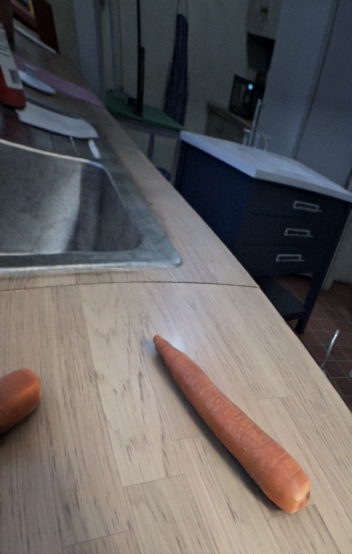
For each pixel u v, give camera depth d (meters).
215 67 2.818
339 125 2.107
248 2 2.642
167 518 0.210
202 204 1.505
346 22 1.734
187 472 0.233
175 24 2.537
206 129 3.170
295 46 1.905
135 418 0.244
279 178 1.323
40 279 0.306
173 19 2.516
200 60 2.741
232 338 0.338
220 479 0.238
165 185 0.605
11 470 0.190
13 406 0.191
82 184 0.606
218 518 0.221
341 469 0.283
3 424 0.189
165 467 0.229
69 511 0.191
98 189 0.612
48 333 0.265
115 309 0.310
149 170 0.651
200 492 0.227
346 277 3.377
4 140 0.512
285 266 1.807
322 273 2.078
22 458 0.197
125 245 0.482
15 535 0.171
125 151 0.712
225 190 1.384
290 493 0.220
